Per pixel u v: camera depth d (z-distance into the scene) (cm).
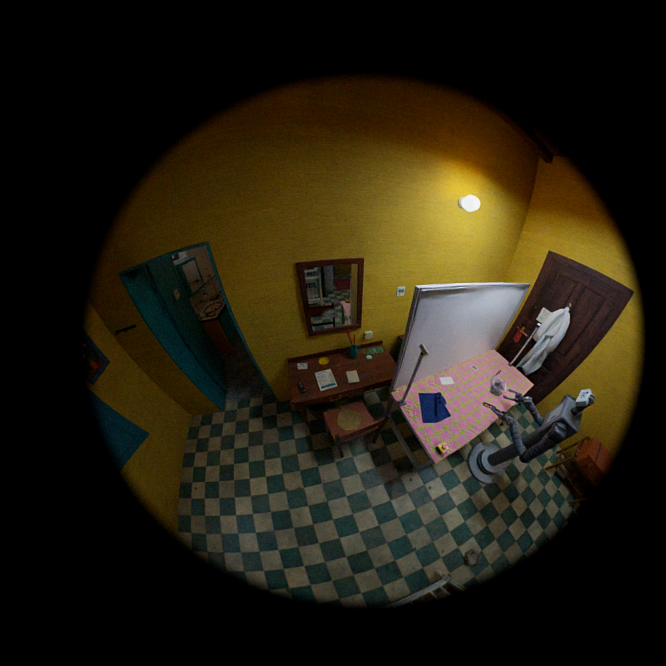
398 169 93.1
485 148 86.0
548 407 171.2
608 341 93.3
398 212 117.2
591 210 72.9
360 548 91.8
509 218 146.5
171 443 120.5
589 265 99.0
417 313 108.2
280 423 192.6
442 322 125.3
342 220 110.0
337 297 149.6
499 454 130.7
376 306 172.4
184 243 76.3
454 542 89.3
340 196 97.7
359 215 111.0
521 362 207.6
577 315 126.6
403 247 139.5
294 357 176.6
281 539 90.7
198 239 79.7
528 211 143.9
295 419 199.5
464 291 112.6
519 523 87.5
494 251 174.2
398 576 68.6
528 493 111.2
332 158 77.9
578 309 124.2
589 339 116.8
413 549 89.3
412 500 129.4
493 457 137.6
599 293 95.9
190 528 70.9
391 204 111.3
